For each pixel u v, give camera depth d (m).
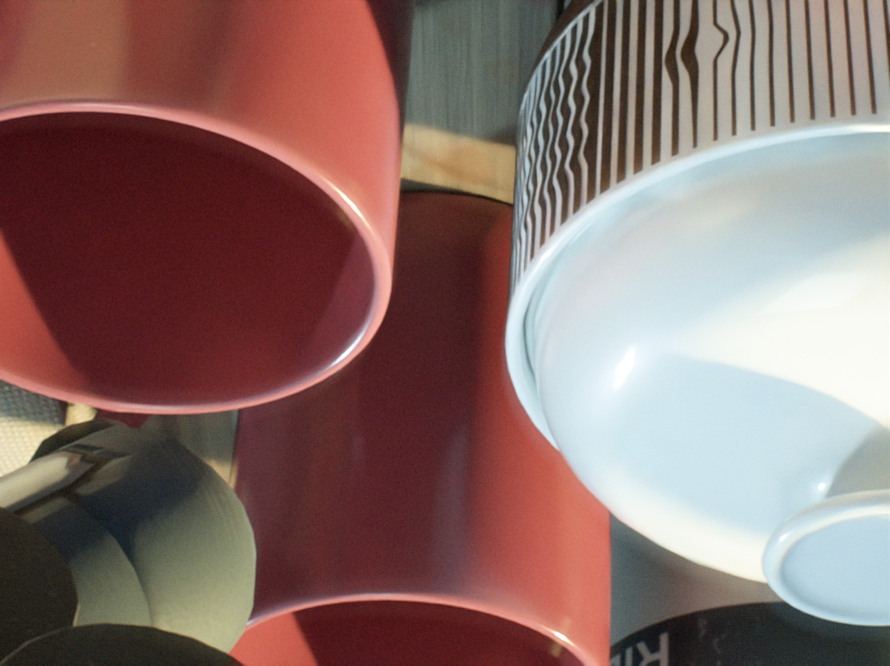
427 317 0.481
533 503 0.463
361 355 0.477
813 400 0.369
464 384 0.472
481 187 0.501
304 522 0.457
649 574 0.510
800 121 0.358
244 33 0.348
